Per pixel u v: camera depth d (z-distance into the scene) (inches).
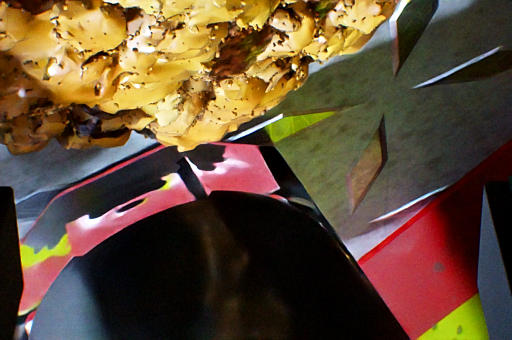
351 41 8.37
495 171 11.68
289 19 7.75
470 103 10.74
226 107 8.36
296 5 7.81
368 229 11.65
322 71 9.53
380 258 12.09
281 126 9.84
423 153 11.04
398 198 11.45
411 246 11.95
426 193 11.59
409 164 11.08
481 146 11.36
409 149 10.89
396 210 11.60
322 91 9.72
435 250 11.83
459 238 11.73
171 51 7.44
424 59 9.96
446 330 11.60
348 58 9.54
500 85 10.72
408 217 11.79
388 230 11.82
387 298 11.98
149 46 7.40
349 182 10.89
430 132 10.82
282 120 9.79
